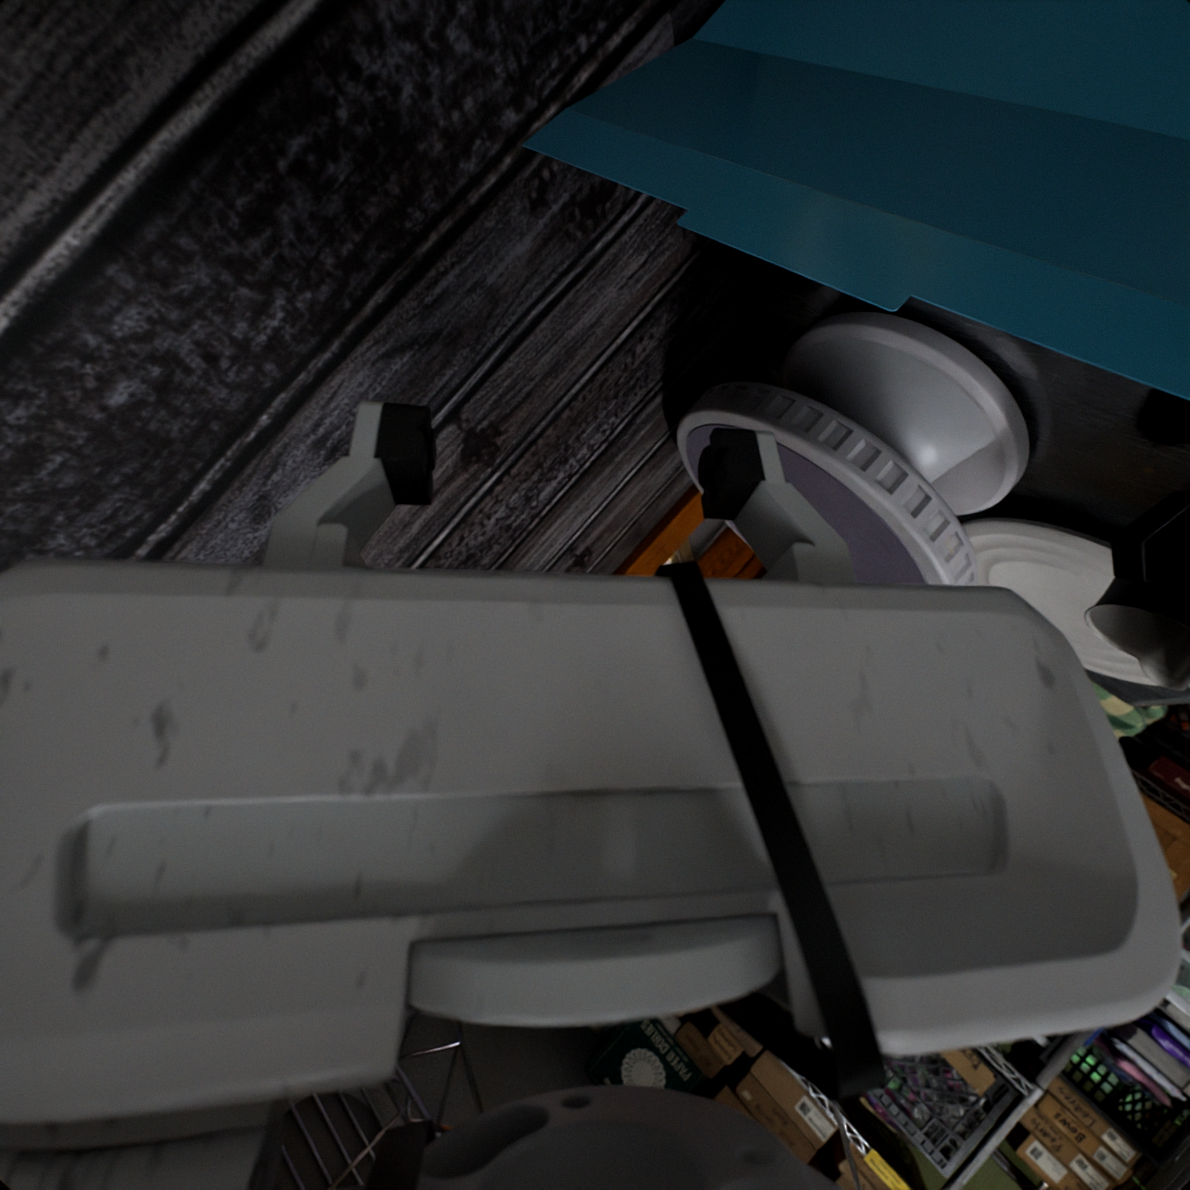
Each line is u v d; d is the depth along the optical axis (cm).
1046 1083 132.1
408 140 25.9
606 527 67.6
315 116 22.9
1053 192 18.7
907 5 25.3
